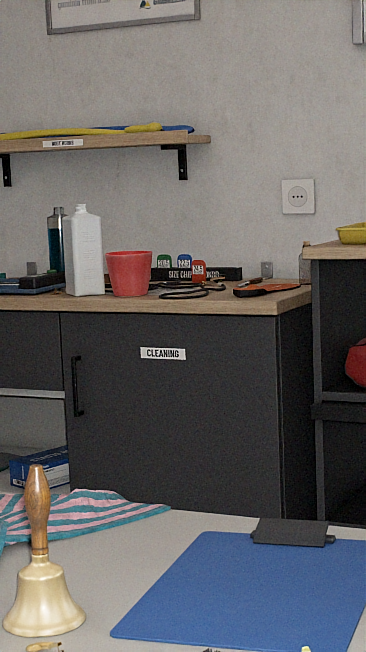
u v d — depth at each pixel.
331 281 2.487
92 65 2.995
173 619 1.122
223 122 2.859
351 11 2.678
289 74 2.766
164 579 1.233
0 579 1.262
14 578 1.264
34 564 1.124
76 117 3.038
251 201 2.857
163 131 2.778
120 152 2.997
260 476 2.451
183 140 2.758
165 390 2.521
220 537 1.364
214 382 2.465
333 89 2.724
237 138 2.849
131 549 1.344
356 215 2.745
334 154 2.747
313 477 2.618
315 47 2.728
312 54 2.734
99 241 2.604
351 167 2.733
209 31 2.839
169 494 2.555
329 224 2.778
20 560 1.322
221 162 2.877
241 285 2.651
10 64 3.103
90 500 1.487
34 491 1.110
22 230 3.165
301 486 2.547
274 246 2.848
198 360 2.474
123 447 2.589
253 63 2.802
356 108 2.707
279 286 2.606
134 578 1.248
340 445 2.573
